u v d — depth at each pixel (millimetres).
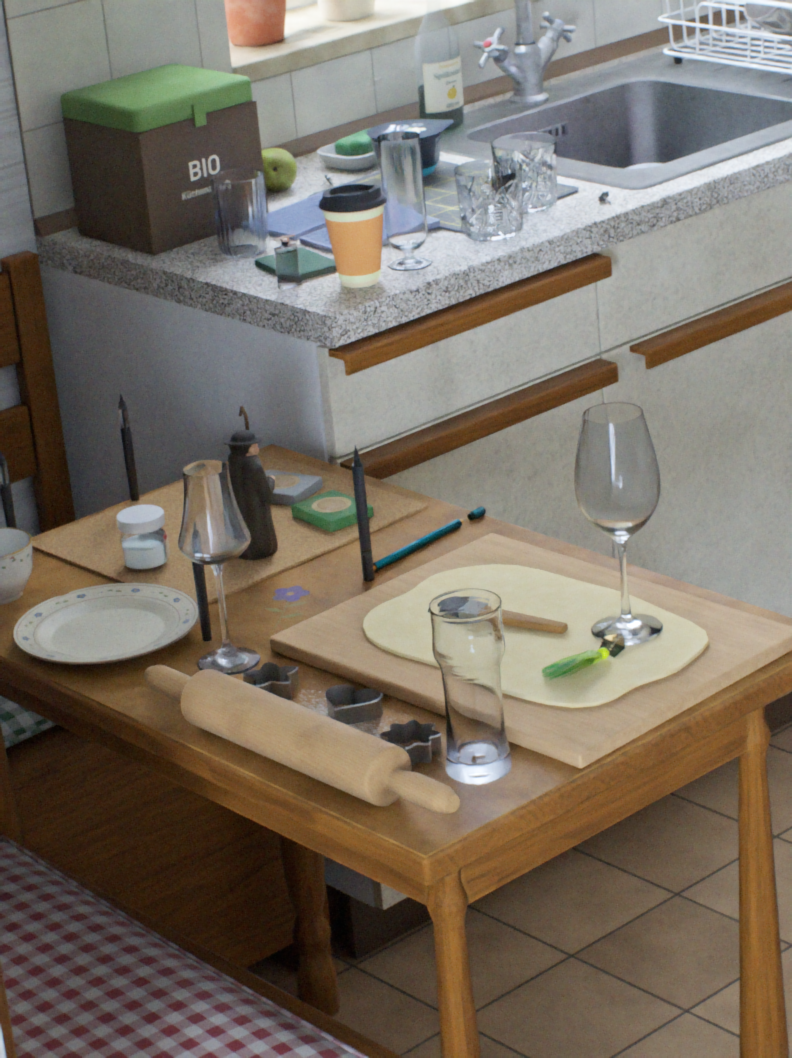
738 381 3722
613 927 3603
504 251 3348
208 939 3417
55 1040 2532
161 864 3335
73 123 3497
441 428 3335
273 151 3666
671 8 4300
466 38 4022
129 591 2872
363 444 3280
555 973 3512
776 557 3868
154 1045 2513
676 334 3581
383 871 2508
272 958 3604
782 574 3887
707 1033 3357
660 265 3561
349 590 2866
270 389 3310
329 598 2851
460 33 4012
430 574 2847
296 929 3424
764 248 3693
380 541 2979
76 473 3710
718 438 3721
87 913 2754
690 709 2549
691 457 3693
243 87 3491
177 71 3561
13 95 3522
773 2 3946
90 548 3021
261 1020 2550
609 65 4187
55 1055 2509
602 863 3758
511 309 3346
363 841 2396
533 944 3581
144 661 2748
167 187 3447
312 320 3202
